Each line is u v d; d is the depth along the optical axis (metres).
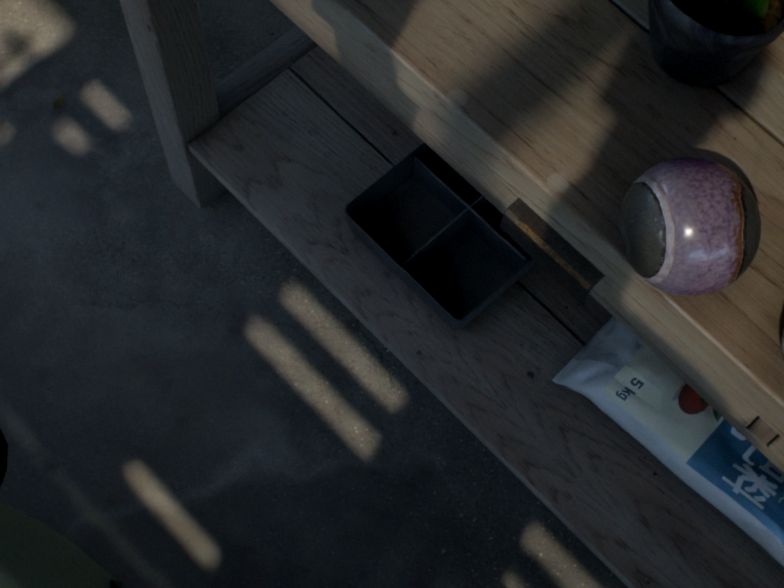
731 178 0.666
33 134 1.662
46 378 1.523
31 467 1.478
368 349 1.551
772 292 0.718
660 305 0.725
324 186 1.450
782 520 1.230
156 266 1.589
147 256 1.594
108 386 1.521
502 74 0.773
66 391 1.518
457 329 1.372
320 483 1.480
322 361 1.543
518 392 1.353
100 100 1.686
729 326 0.708
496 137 0.755
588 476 1.317
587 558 1.452
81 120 1.673
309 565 1.440
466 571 1.442
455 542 1.455
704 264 0.658
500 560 1.448
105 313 1.561
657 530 1.295
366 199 1.409
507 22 0.789
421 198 1.444
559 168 0.747
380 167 1.462
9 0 1.750
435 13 0.790
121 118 1.676
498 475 1.490
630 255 0.683
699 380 0.824
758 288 0.718
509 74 0.773
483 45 0.782
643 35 0.788
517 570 1.444
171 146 1.512
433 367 1.363
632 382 1.296
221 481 1.477
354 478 1.483
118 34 1.731
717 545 1.290
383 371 1.539
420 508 1.471
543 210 0.762
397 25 0.786
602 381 1.303
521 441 1.331
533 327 1.385
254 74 1.531
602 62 0.779
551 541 1.459
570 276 0.808
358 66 0.914
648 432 1.284
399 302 1.393
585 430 1.338
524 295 1.400
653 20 0.740
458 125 0.774
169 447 1.492
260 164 1.459
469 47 0.781
